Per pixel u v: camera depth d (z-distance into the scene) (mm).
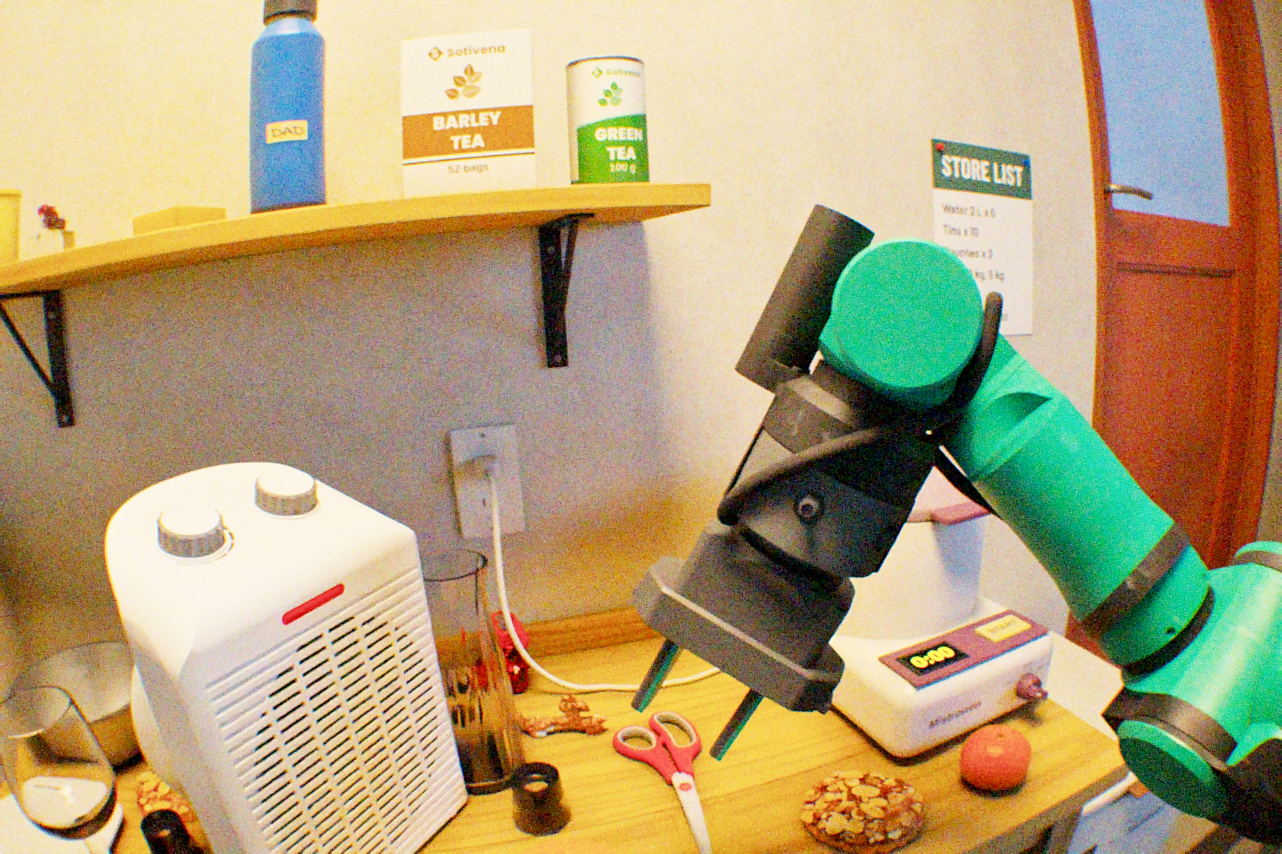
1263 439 1319
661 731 656
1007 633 621
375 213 519
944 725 580
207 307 664
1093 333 1030
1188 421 1275
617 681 769
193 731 339
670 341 823
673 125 777
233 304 673
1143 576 288
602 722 670
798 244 362
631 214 657
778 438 350
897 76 847
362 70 666
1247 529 1374
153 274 637
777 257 843
